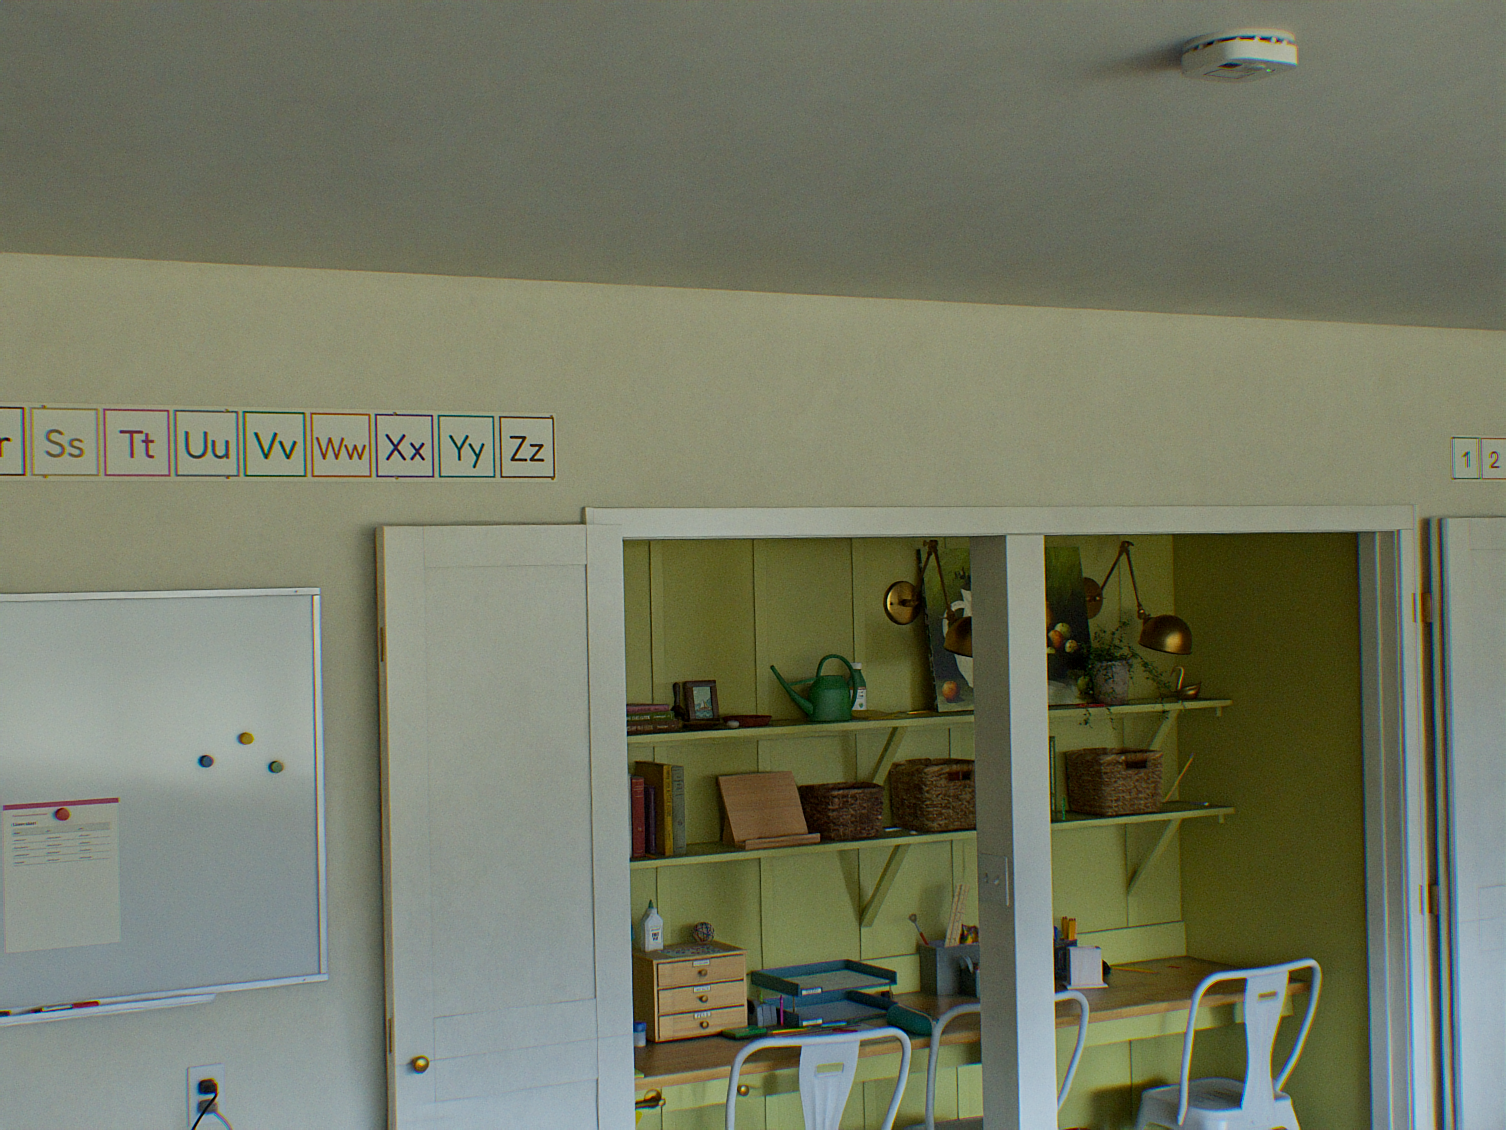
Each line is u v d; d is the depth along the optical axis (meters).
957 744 6.369
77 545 4.233
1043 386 5.381
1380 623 6.008
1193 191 3.790
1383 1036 6.010
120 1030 4.258
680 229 4.078
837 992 6.127
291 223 3.916
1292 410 5.782
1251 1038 6.062
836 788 6.121
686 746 5.939
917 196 3.780
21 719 4.166
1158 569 6.756
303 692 4.438
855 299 5.117
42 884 4.179
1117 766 6.383
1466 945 5.915
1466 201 3.957
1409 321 5.879
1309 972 6.295
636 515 4.810
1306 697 6.288
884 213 3.949
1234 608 6.545
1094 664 6.412
